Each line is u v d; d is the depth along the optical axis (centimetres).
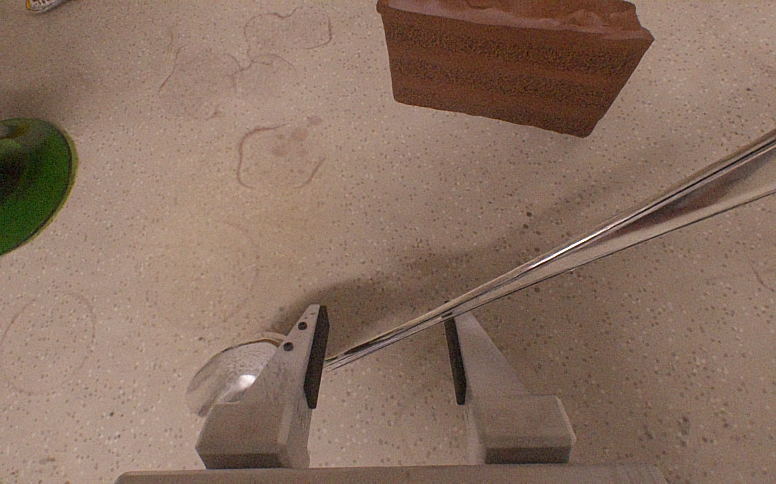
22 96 25.9
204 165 22.6
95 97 25.2
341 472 7.3
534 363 17.3
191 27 26.3
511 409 8.5
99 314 20.2
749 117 20.0
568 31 15.1
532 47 16.3
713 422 15.9
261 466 8.5
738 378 16.3
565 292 18.1
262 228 20.9
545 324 17.8
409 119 22.1
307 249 20.2
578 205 19.4
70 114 24.9
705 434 15.8
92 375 19.2
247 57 24.9
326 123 22.6
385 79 23.2
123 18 27.3
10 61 27.1
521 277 9.9
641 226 8.8
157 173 22.7
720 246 18.1
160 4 27.4
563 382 16.9
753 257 17.8
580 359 17.1
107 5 27.9
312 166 21.8
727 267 17.8
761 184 8.1
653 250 18.3
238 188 21.8
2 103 25.8
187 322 19.6
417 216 20.1
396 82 20.8
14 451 18.4
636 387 16.6
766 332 16.7
